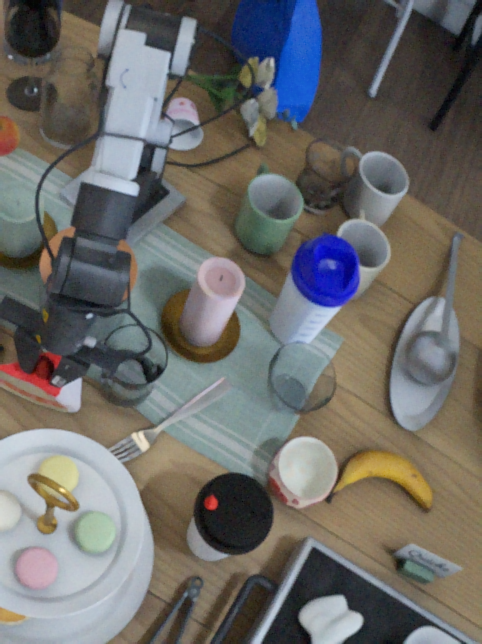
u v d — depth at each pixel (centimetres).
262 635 95.0
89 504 91.3
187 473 108.5
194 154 126.5
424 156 218.8
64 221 121.9
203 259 119.5
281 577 99.9
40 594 87.9
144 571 102.5
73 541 89.9
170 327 115.2
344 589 96.2
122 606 101.3
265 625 95.4
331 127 221.5
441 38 238.0
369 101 225.7
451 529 104.9
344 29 237.0
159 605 102.5
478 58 190.4
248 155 126.5
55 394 106.3
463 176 216.6
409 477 104.8
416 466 108.2
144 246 120.3
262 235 115.0
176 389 112.5
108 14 79.5
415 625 94.2
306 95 209.1
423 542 104.4
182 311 116.2
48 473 90.3
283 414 111.0
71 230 108.9
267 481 107.9
